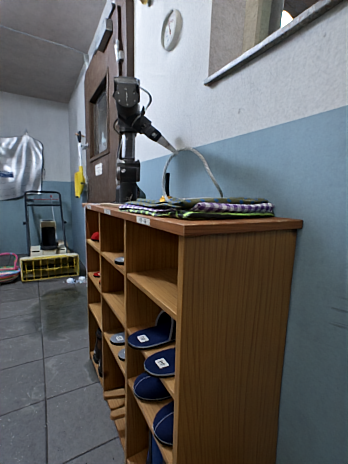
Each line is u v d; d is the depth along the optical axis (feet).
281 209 1.973
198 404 1.643
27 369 4.106
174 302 1.710
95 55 5.896
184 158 3.164
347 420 1.644
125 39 4.322
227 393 1.760
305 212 1.800
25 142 11.049
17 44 7.274
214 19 2.610
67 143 11.977
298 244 1.861
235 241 1.580
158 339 2.178
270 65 1.994
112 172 5.184
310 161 1.748
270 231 1.716
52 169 11.844
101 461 2.759
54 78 9.223
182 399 1.571
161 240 2.450
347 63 1.530
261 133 2.102
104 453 2.835
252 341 1.803
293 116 1.842
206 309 1.552
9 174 10.910
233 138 2.392
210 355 1.628
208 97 2.685
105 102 7.749
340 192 1.589
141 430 2.678
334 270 1.645
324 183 1.672
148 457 2.385
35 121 11.244
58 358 4.384
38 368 4.131
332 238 1.646
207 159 2.758
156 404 2.205
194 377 1.591
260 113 2.100
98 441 2.961
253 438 1.972
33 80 9.449
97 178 6.372
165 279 2.177
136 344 2.092
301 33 1.770
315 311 1.773
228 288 1.612
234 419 1.835
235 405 1.819
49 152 11.680
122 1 4.334
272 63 1.977
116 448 2.887
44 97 11.058
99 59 5.611
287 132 1.891
